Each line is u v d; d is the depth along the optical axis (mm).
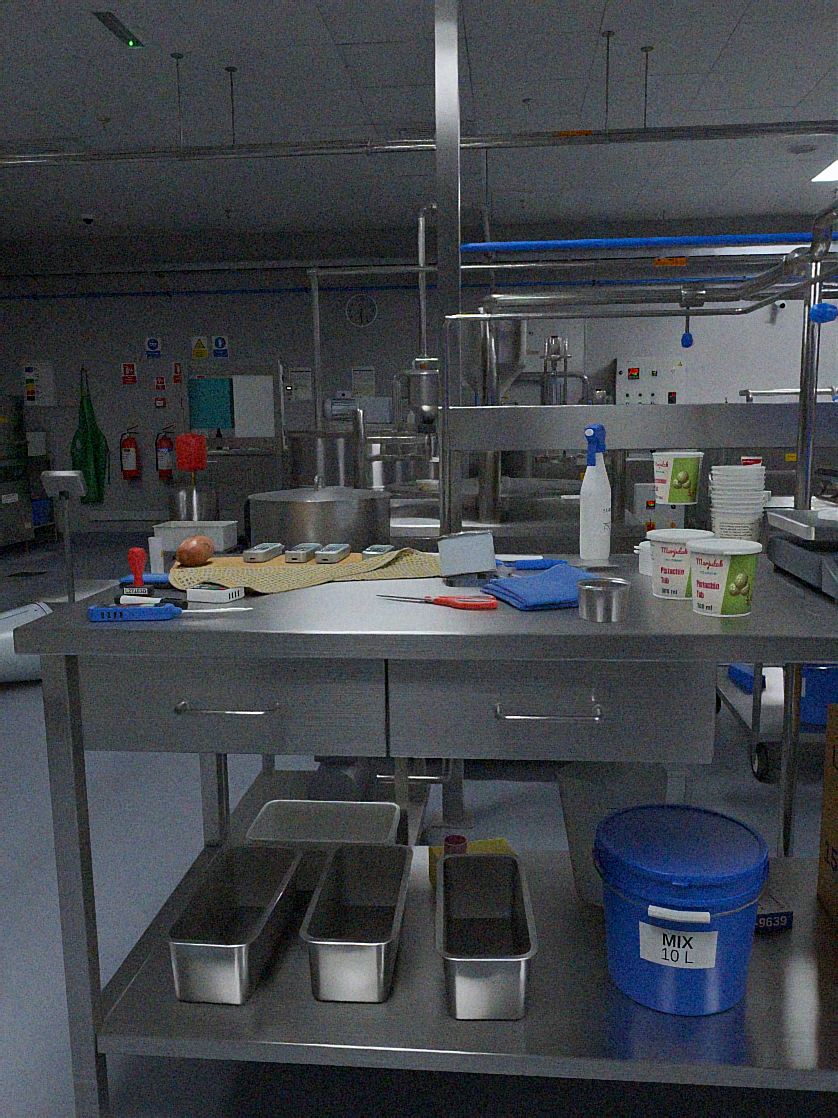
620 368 8313
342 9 3944
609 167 6516
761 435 2475
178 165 6321
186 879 1972
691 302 2607
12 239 8806
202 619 1396
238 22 4061
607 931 1587
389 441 3028
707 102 5184
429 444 3141
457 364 2529
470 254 8472
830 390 5930
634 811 1681
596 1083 1667
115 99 5010
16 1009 1898
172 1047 1469
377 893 1858
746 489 1779
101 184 6805
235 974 1527
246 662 1355
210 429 8944
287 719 1363
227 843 2137
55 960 2069
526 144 4320
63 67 4548
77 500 9176
